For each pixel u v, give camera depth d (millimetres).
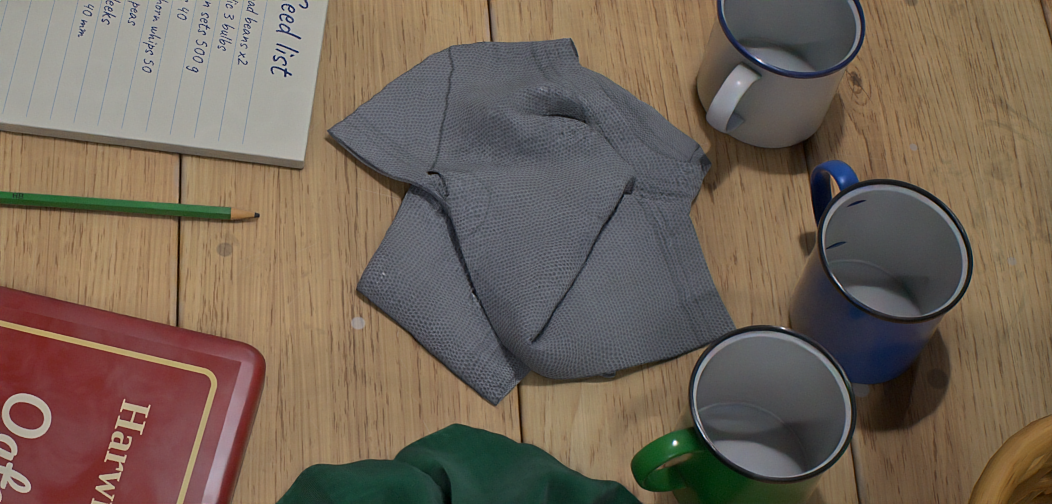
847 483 1066
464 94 1182
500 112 1152
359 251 1139
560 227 1113
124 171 1165
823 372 1022
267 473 1069
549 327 1095
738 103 1152
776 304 1123
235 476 1050
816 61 1197
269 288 1127
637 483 1017
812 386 1039
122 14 1212
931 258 1090
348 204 1155
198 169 1166
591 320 1093
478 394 1094
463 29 1219
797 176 1167
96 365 1076
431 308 1108
